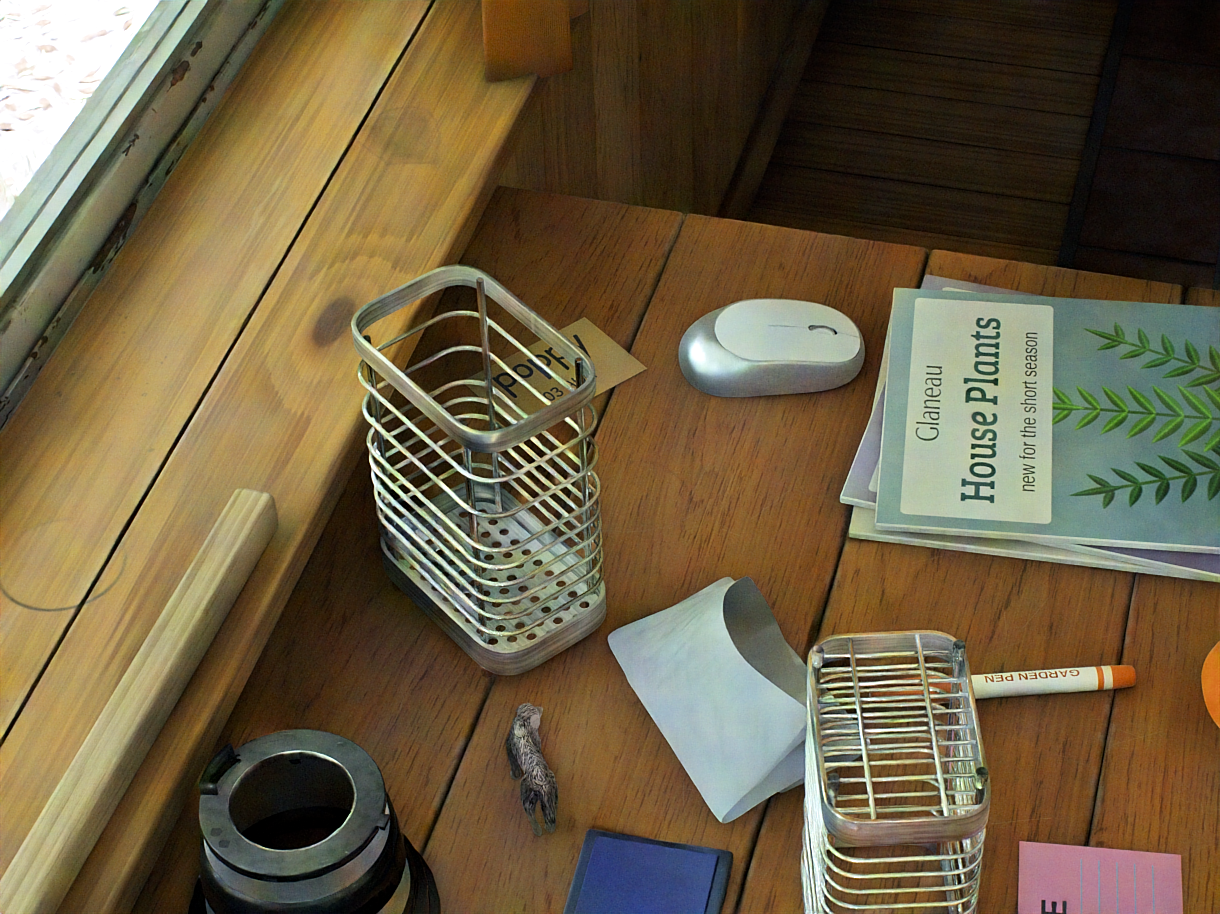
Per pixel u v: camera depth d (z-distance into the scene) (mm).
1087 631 1317
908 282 1527
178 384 1357
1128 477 1377
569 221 1580
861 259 1544
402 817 1242
